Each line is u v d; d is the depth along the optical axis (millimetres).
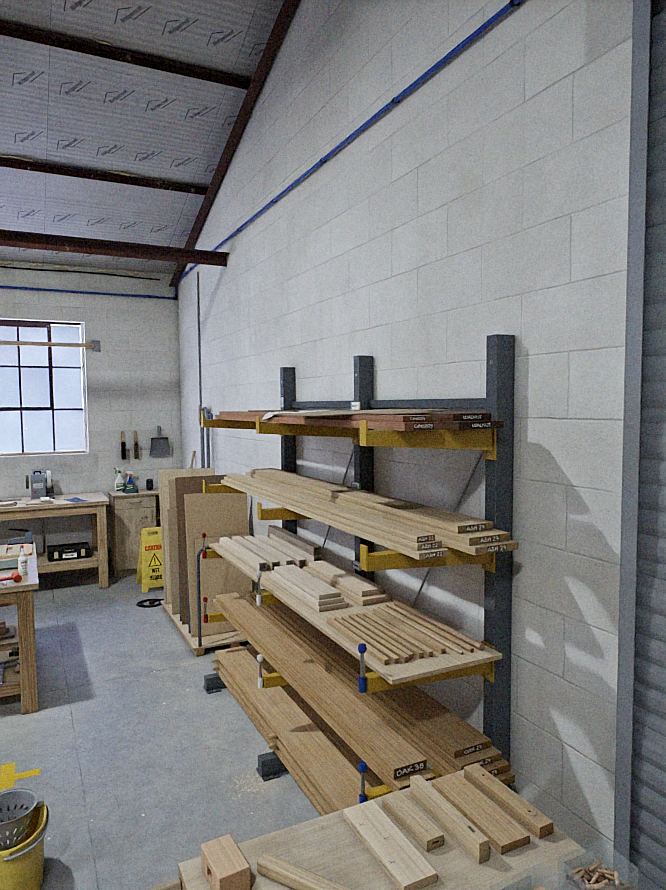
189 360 6846
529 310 2249
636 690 1840
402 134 2940
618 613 1955
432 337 2785
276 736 3151
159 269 7056
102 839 2681
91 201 5724
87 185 5503
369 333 3288
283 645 3322
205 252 5364
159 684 4167
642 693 1823
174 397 7288
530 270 2237
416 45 2813
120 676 4295
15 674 3871
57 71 4312
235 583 4969
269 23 4181
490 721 2387
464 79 2524
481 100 2437
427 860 1415
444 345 2708
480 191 2462
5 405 6610
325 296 3744
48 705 3886
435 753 2327
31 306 6578
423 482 2890
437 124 2695
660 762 1768
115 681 4217
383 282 3142
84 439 6963
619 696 1860
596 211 1974
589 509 2041
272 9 4083
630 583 1811
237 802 2923
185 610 5117
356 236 3375
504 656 2379
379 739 2384
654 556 1783
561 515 2149
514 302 2316
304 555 3672
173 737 3500
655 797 1790
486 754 2268
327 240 3692
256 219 4771
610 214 1927
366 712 2594
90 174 5339
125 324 7003
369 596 2887
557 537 2169
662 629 1757
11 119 4665
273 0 4021
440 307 2724
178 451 7345
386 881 1354
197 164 5437
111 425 6998
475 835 1423
